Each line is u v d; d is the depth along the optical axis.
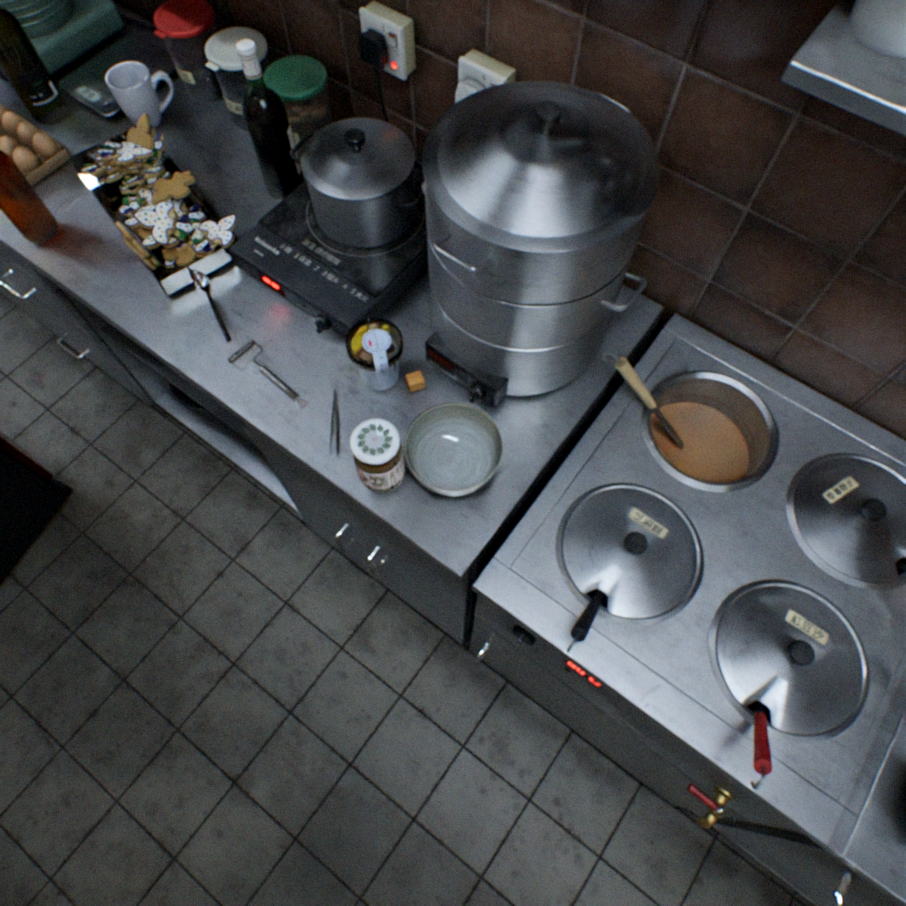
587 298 0.896
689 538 1.010
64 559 1.860
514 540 1.015
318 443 1.083
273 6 1.248
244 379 1.133
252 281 1.221
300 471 1.258
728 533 1.021
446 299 0.969
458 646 1.765
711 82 0.851
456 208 0.812
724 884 1.543
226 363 1.146
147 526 1.902
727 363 1.150
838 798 0.870
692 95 0.879
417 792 1.620
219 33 1.279
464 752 1.658
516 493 1.047
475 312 0.934
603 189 0.803
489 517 1.030
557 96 0.864
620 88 0.935
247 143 1.370
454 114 0.881
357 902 1.525
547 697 1.457
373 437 0.949
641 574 0.979
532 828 1.589
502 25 0.976
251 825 1.589
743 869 1.555
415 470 1.025
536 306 0.886
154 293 1.208
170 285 1.178
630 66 0.902
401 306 1.198
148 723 1.683
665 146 0.960
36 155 1.309
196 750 1.657
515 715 1.694
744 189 0.934
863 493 1.034
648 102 0.925
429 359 1.116
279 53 1.341
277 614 1.799
